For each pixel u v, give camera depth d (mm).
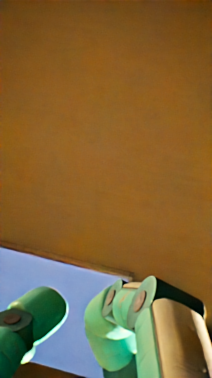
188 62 1473
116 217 1727
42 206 1782
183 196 1637
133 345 181
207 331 1814
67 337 1936
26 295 193
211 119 1520
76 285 1832
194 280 1747
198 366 104
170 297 132
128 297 150
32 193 1771
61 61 1564
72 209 1757
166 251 1730
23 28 1554
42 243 1842
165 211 1673
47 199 1766
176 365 102
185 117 1537
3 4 1540
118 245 1767
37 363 2024
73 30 1519
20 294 1911
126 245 1759
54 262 1816
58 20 1518
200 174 1595
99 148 1645
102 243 1780
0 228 1862
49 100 1623
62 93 1603
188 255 1715
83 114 1613
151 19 1452
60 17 1513
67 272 1819
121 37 1492
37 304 188
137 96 1548
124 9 1460
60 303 195
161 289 132
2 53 1601
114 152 1637
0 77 1634
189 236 1687
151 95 1537
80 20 1502
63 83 1590
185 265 1733
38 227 1820
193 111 1524
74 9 1494
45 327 186
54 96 1614
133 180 1659
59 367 2005
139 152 1616
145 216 1698
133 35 1482
